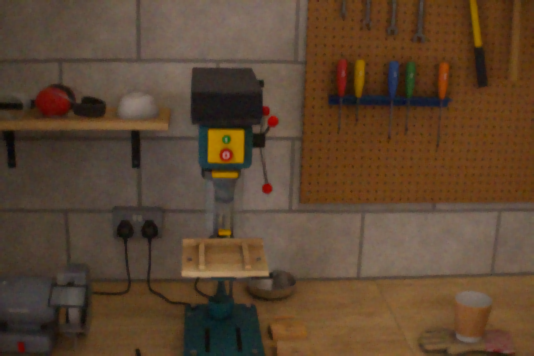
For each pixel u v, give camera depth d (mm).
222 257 1815
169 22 2097
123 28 2089
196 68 1982
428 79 2187
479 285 2335
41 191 2196
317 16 2107
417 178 2269
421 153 2248
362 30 2129
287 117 2205
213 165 1730
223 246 1884
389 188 2269
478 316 1883
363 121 2204
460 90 2205
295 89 2184
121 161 2195
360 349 1932
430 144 2243
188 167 2219
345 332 2022
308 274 2349
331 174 2240
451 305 2194
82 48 2093
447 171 2272
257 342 1890
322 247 2329
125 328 1999
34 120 1964
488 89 2212
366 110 2196
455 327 1939
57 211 2218
